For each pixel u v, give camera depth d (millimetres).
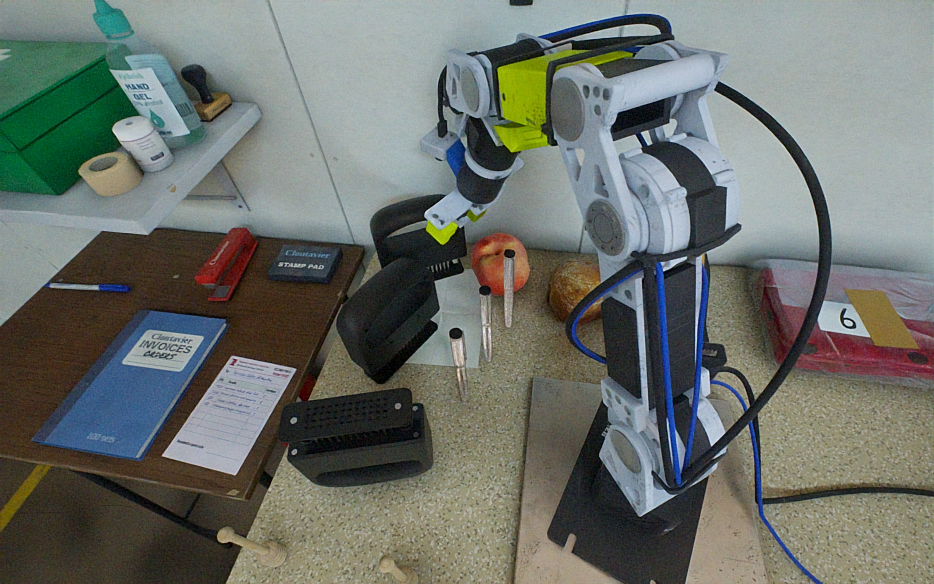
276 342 636
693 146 252
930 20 407
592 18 451
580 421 508
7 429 564
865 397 524
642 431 341
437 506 465
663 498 382
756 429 446
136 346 627
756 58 454
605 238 269
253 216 769
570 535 433
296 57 534
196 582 1196
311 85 560
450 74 409
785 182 555
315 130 613
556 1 444
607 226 262
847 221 584
